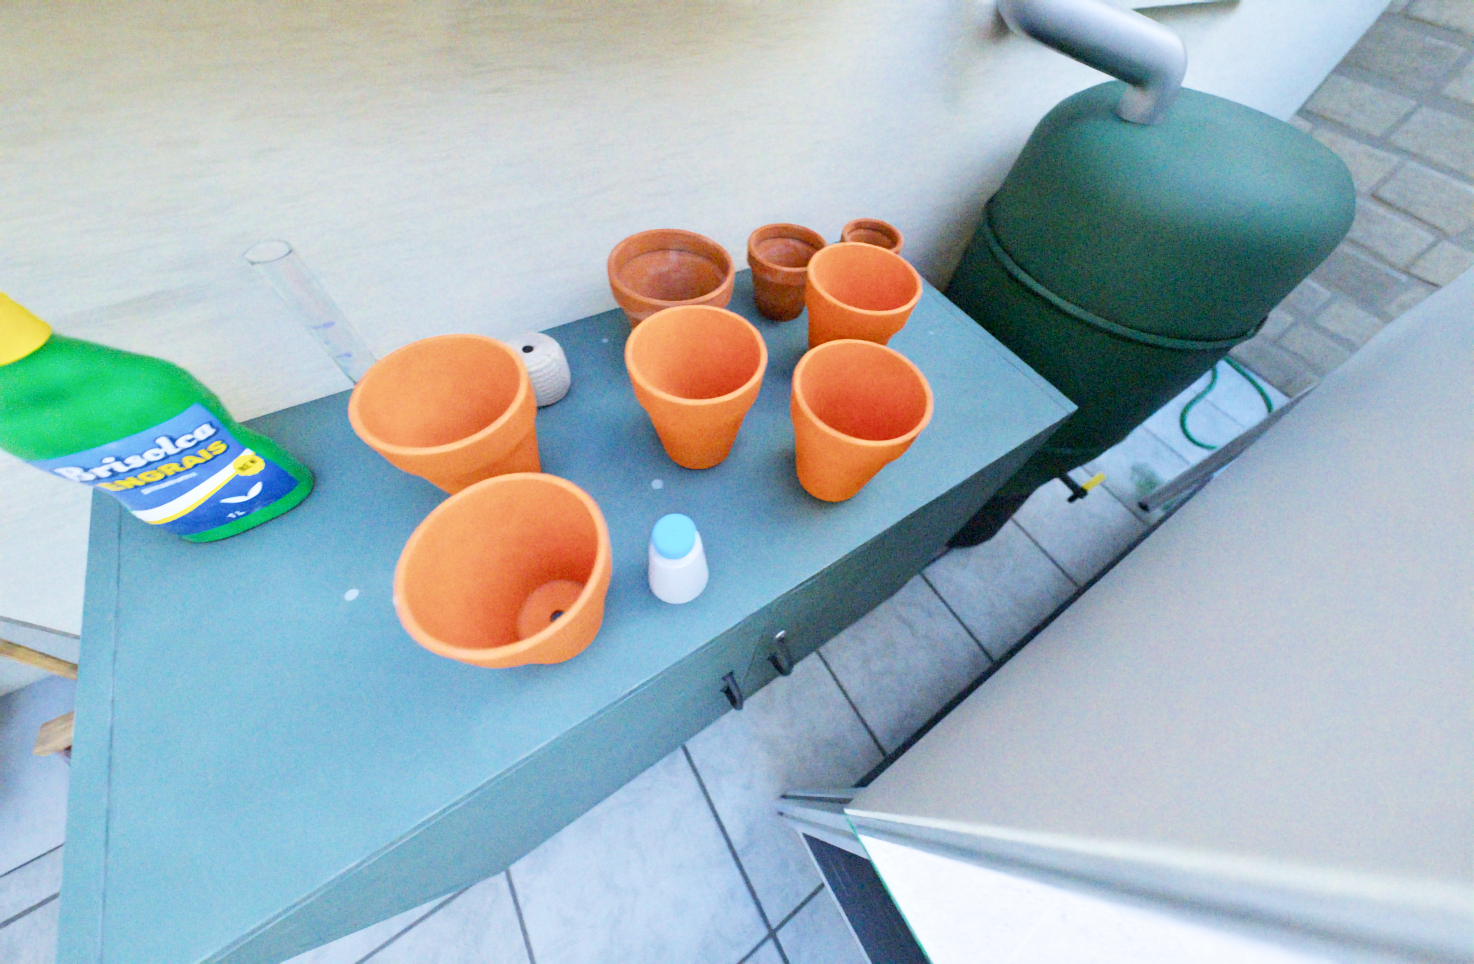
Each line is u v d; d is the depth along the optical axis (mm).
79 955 329
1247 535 389
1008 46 813
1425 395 401
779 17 582
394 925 956
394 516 526
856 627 1382
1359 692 154
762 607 513
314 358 571
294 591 473
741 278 826
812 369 519
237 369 536
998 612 1451
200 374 520
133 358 380
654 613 496
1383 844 108
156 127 385
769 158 715
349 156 460
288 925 390
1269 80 1493
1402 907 102
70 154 372
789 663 752
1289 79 1573
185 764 391
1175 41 692
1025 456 798
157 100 376
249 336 520
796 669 1302
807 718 1238
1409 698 139
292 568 485
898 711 1269
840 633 1368
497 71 475
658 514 560
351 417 403
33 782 1019
